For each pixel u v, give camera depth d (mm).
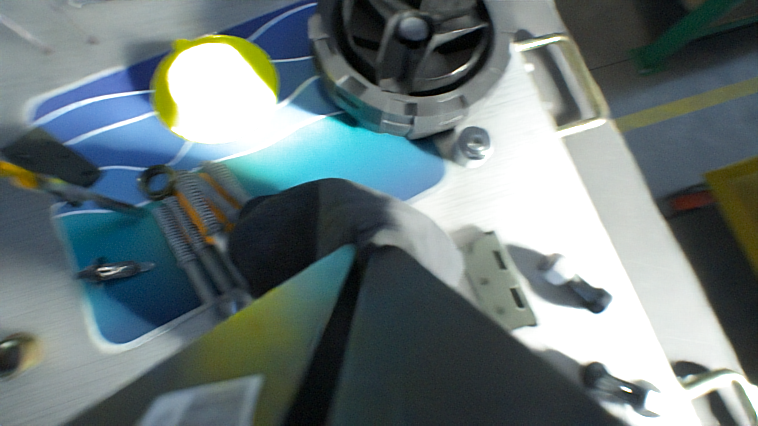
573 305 278
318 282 66
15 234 270
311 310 52
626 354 270
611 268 287
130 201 279
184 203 281
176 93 285
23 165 271
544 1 380
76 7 322
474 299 275
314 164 295
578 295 270
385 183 293
